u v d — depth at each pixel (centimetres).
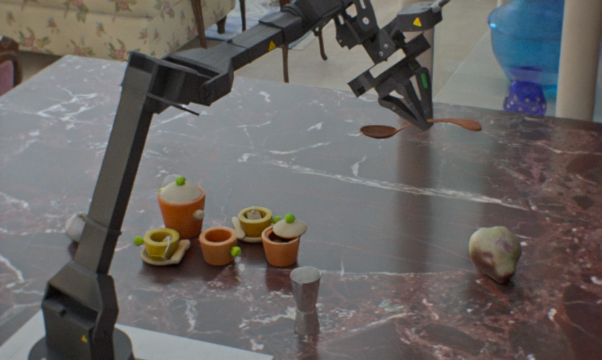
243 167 207.6
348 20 157.1
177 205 180.8
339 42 160.2
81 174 206.2
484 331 160.6
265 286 171.9
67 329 139.0
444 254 179.2
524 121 223.1
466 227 186.7
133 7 465.1
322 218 190.2
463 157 209.6
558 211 190.9
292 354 156.5
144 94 135.0
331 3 152.2
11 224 190.4
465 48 518.8
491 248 169.5
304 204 194.6
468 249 180.5
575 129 219.4
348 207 193.4
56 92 240.2
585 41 221.1
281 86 241.1
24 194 199.8
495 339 158.9
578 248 180.2
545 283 171.4
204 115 228.5
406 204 194.0
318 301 168.0
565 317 163.4
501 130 219.6
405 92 157.0
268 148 214.4
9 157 212.9
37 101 236.1
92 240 138.3
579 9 218.7
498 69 284.4
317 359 155.4
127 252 181.6
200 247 182.5
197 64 142.6
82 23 474.1
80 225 182.4
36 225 189.9
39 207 195.4
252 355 154.9
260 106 232.0
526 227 186.3
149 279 174.3
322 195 197.4
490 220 188.6
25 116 229.4
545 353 155.8
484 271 171.1
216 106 232.4
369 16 157.5
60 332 140.4
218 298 169.3
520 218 189.0
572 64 223.7
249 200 196.3
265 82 243.2
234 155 212.0
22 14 483.5
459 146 213.7
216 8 517.3
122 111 137.4
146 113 136.2
